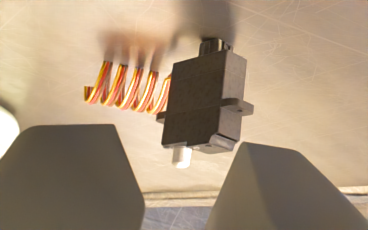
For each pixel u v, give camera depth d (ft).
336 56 0.550
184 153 0.505
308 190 0.373
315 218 0.348
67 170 0.322
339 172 0.974
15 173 0.308
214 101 0.492
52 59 0.594
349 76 0.592
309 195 0.369
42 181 0.308
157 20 0.502
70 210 0.294
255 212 0.355
